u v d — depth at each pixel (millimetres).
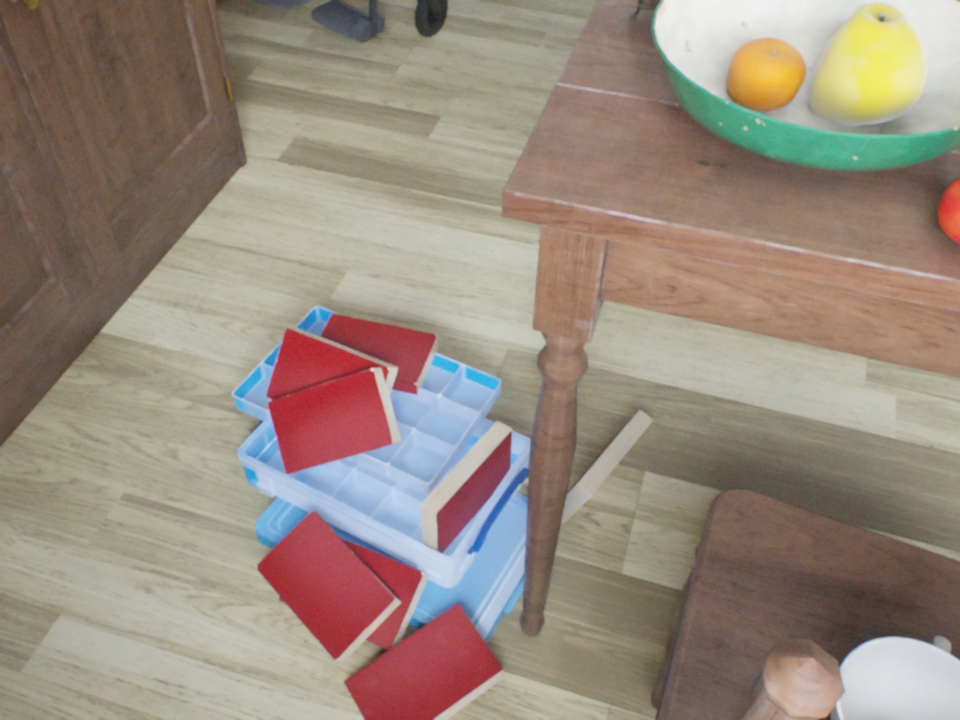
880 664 732
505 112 2192
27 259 1441
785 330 779
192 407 1550
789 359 1650
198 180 1866
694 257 755
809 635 799
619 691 1226
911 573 843
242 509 1412
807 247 688
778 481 1465
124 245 1667
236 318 1697
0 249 1379
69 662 1242
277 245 1842
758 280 752
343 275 1784
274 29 2448
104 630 1274
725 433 1531
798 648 314
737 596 823
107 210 1610
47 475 1450
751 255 702
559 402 919
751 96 785
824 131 667
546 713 1204
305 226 1885
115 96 1553
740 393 1592
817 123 791
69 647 1256
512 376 1610
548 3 2578
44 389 1555
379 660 1212
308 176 2003
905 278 676
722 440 1520
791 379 1616
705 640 794
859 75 737
